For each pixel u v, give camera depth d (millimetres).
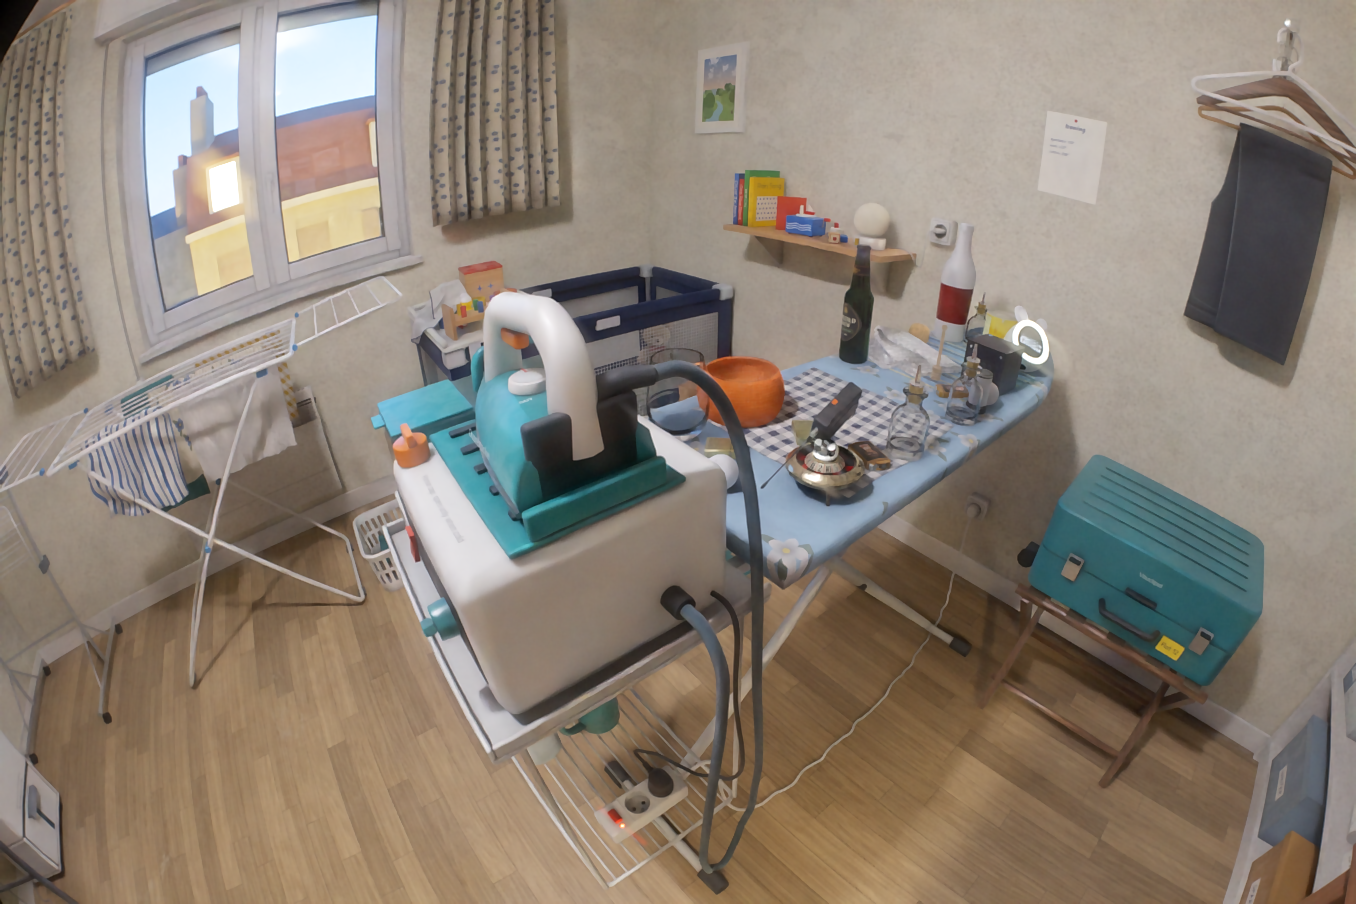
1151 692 1424
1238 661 1179
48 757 516
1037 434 1518
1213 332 1029
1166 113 888
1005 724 1374
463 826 1029
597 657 448
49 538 813
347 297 1656
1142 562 943
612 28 1841
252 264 1335
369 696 1281
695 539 475
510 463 360
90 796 559
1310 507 932
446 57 1359
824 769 1270
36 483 729
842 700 1455
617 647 461
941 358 1071
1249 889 706
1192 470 1184
